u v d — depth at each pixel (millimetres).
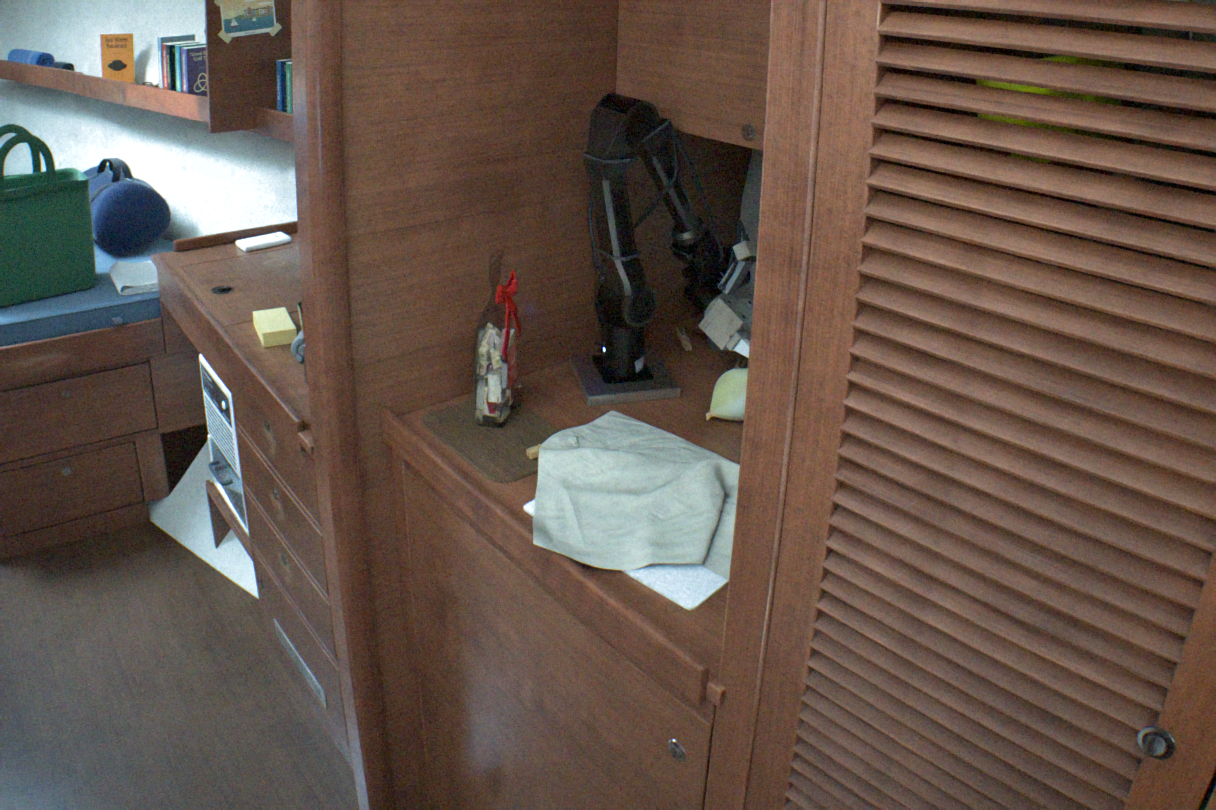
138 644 1718
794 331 656
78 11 3076
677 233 1388
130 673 1627
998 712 538
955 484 566
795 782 675
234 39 2210
